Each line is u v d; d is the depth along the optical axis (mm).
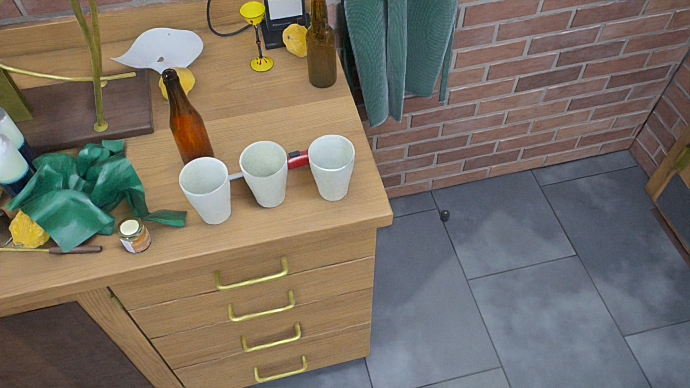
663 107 2062
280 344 1373
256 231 1036
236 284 1101
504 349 1835
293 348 1523
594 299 1932
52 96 1199
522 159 2179
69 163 1033
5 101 1114
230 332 1351
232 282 1167
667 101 2042
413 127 1864
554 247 2046
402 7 1318
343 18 1423
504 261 2016
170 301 1171
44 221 971
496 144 2060
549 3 1585
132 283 1079
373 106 1556
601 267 2000
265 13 1286
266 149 1027
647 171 2215
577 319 1892
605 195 2173
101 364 1311
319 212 1059
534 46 1702
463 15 1548
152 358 1359
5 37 1261
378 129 1831
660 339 1853
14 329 1101
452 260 2019
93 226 1000
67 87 1214
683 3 1714
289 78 1260
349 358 1688
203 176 1023
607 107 2037
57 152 1144
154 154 1140
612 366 1804
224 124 1184
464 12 1540
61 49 1315
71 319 1123
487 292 1948
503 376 1787
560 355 1824
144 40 1301
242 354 1472
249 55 1303
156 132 1173
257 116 1197
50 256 1011
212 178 1030
